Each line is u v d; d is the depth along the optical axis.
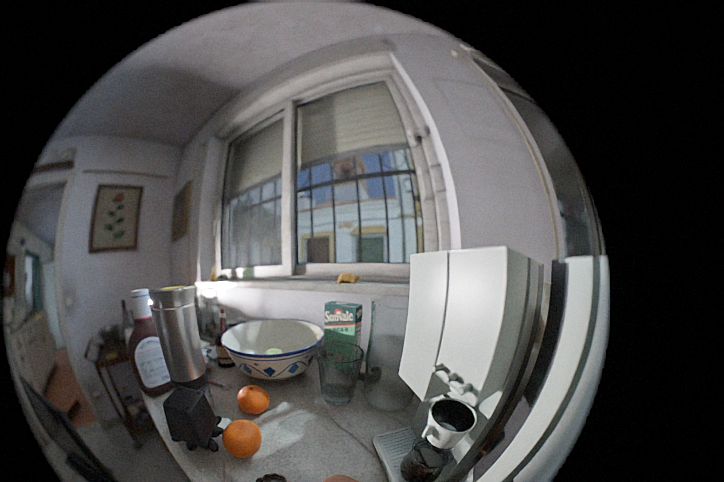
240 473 0.156
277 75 0.437
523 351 0.072
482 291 0.080
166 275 1.244
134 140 0.614
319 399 0.329
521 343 0.069
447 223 0.389
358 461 0.179
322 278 0.640
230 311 0.811
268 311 0.670
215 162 0.878
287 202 0.671
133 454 0.536
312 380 0.399
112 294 0.834
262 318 0.694
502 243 0.245
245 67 0.383
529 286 0.062
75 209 0.405
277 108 0.603
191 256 0.991
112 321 0.837
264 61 0.361
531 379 0.052
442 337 0.121
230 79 0.459
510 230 0.223
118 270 0.863
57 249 0.337
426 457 0.121
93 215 0.564
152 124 0.579
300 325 0.521
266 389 0.362
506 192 0.200
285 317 0.629
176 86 0.339
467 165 0.246
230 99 0.653
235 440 0.172
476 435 0.089
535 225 0.164
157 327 0.209
